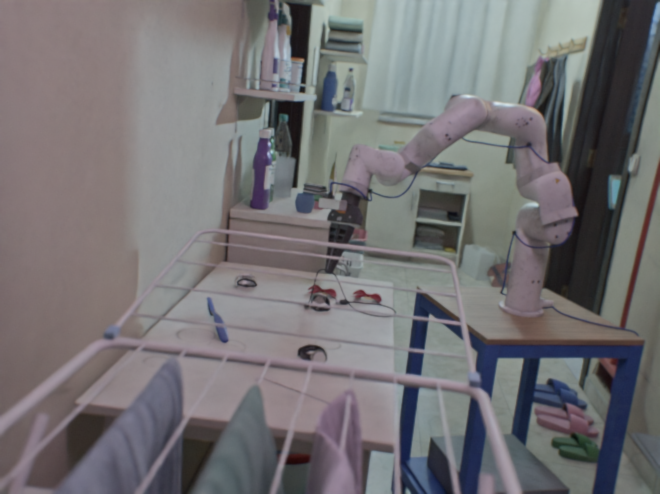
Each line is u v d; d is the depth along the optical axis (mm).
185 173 1683
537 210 1887
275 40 2114
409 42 5511
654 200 2710
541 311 1984
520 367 3600
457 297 1208
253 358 977
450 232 5868
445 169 5472
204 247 1953
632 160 3098
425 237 5664
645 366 2735
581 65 4194
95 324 1243
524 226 1922
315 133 4619
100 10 1126
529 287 1943
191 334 1500
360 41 4322
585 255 4168
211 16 1768
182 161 1647
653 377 2655
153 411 816
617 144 3995
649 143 2975
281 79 2252
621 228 3161
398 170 1754
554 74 4506
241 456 735
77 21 1052
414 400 2211
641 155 3044
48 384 837
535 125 1795
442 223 5545
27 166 951
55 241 1054
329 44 4300
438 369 3446
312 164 4659
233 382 1285
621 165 4020
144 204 1419
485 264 5269
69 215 1089
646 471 2616
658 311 2675
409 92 5516
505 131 1812
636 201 3027
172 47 1490
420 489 2128
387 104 5548
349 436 889
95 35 1116
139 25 1294
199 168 1805
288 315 1689
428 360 3550
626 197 3150
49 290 1054
